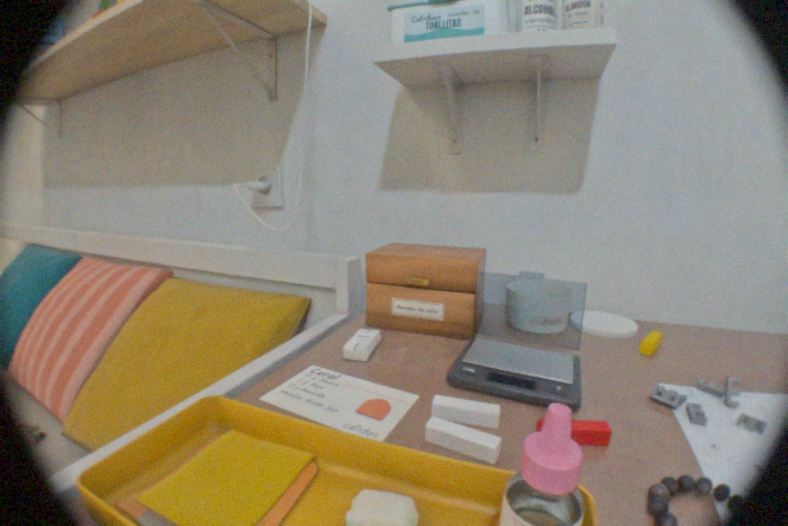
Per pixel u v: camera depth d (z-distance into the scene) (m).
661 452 0.249
